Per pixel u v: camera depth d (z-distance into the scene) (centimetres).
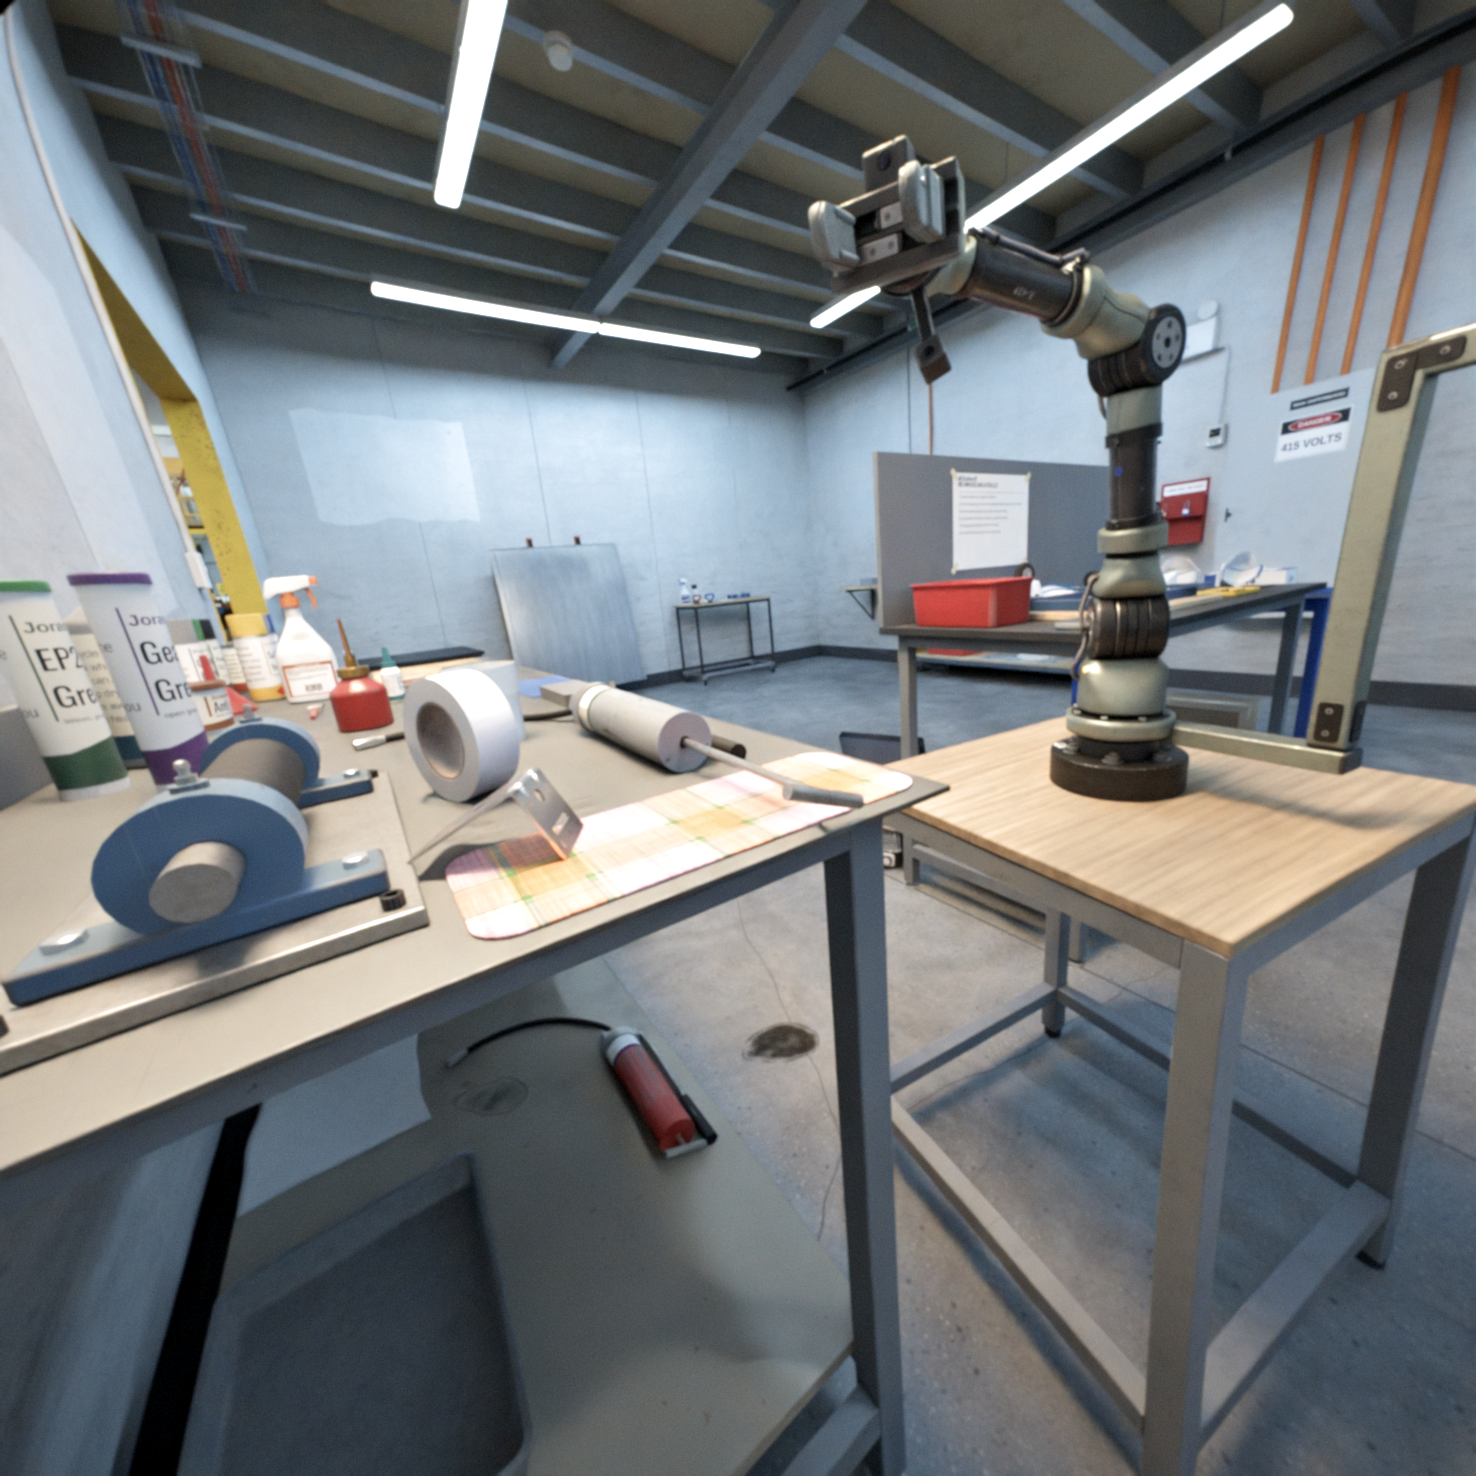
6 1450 55.3
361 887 36.1
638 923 39.9
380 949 33.1
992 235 55.3
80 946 31.0
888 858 219.5
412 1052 121.3
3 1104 25.1
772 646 686.2
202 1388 69.5
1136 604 75.5
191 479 350.9
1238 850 63.3
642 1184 90.8
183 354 351.1
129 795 69.9
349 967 31.7
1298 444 357.2
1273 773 82.8
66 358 150.5
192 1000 29.7
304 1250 82.6
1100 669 79.2
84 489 134.5
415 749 58.0
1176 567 233.9
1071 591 217.0
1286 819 69.3
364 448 486.7
